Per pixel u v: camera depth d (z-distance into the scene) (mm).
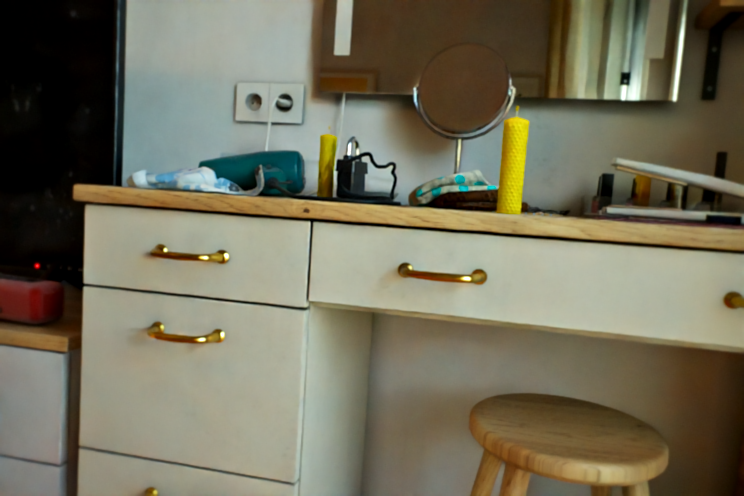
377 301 788
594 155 1141
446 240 762
